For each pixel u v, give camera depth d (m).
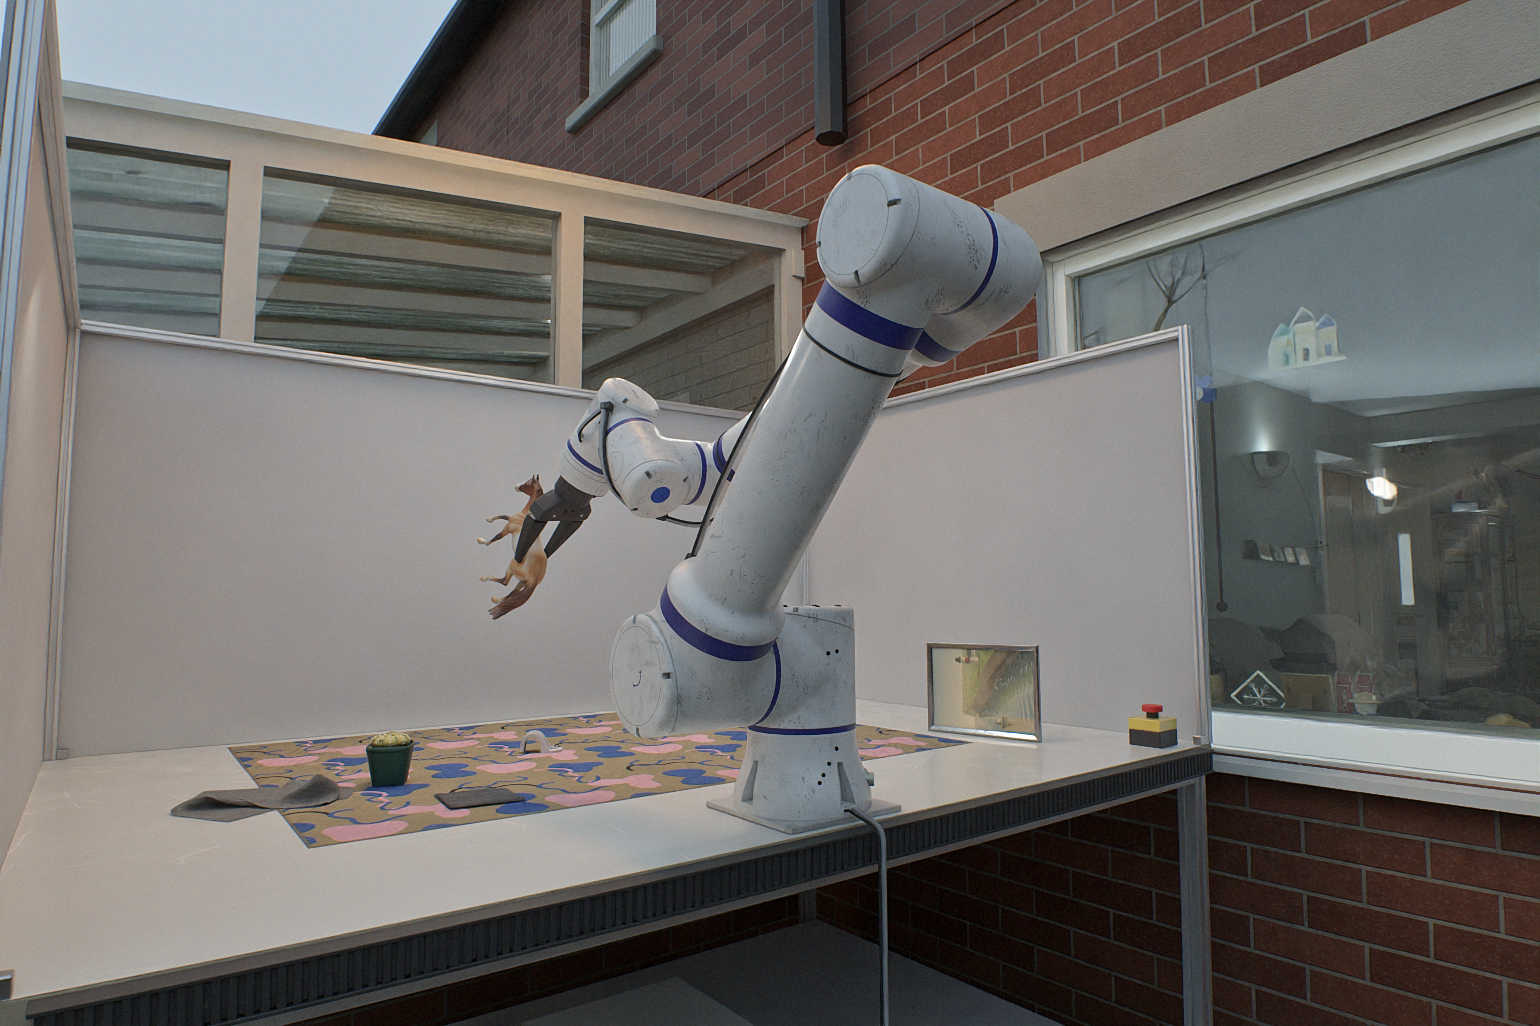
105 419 1.769
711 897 1.022
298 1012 0.792
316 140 2.216
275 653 1.927
